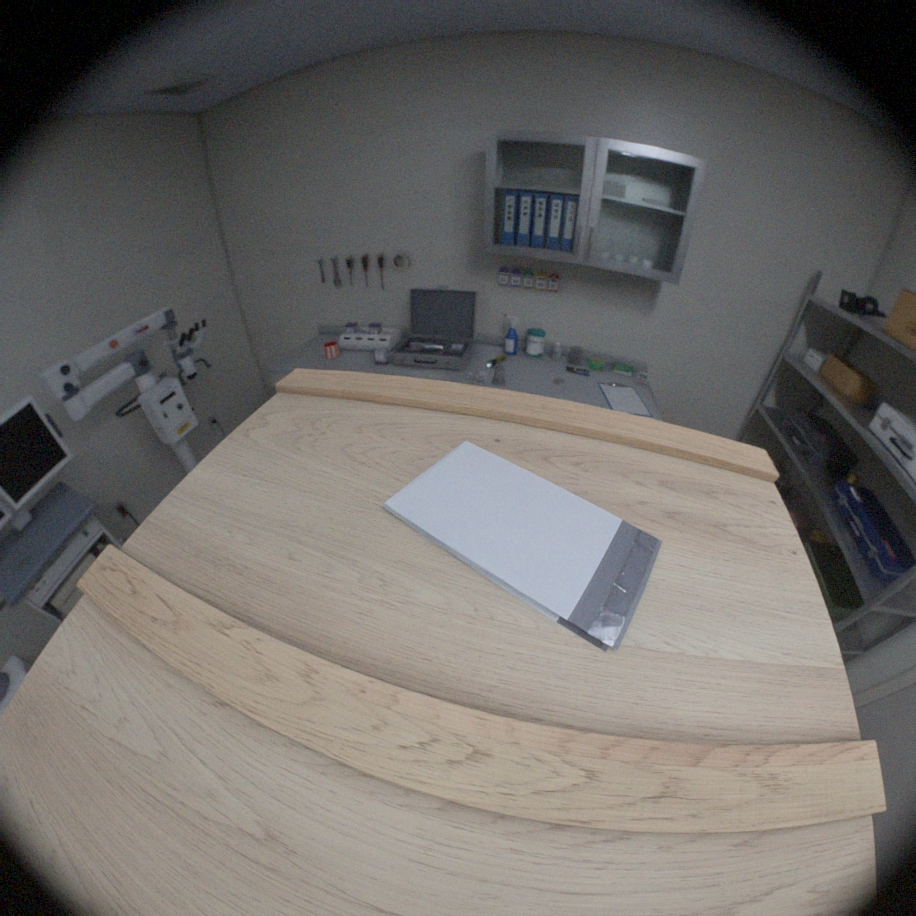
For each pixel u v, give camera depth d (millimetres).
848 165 719
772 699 224
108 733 184
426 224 1698
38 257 811
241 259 2046
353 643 279
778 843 137
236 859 144
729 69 677
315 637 280
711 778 176
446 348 1926
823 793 143
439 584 324
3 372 835
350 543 355
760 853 136
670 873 142
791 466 1670
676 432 486
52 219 789
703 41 592
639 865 151
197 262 1810
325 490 410
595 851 163
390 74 1071
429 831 177
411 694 235
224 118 1255
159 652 233
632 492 415
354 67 1045
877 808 116
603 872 151
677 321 1702
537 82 1009
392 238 1797
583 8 596
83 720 184
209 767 188
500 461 441
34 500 1125
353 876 150
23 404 800
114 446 1612
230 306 2256
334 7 586
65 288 1022
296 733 206
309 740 204
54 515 997
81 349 1238
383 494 406
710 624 285
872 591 790
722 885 126
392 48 958
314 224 1794
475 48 924
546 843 170
